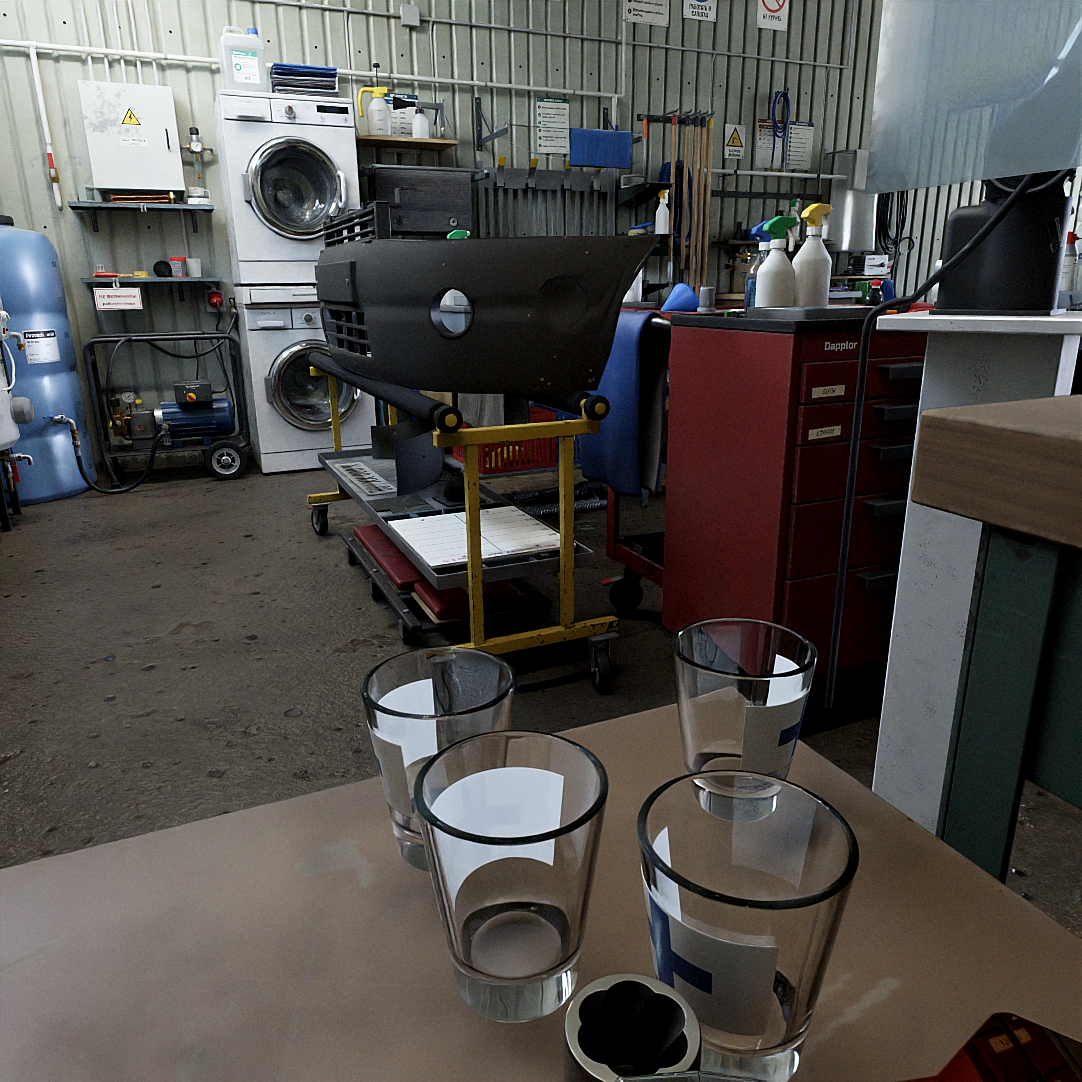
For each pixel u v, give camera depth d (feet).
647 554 7.528
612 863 0.861
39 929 0.782
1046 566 0.899
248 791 5.200
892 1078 0.625
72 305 13.623
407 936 0.768
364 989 0.711
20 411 10.850
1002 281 2.193
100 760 5.563
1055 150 2.011
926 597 2.465
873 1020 0.674
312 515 10.567
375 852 0.882
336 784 5.261
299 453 14.007
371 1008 0.692
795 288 6.511
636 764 1.037
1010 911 0.789
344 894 0.822
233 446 13.486
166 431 12.892
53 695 6.464
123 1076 0.635
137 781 5.321
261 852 0.884
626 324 6.259
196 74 13.442
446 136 15.281
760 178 18.209
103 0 12.726
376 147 14.878
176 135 13.149
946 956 0.737
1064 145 2.023
